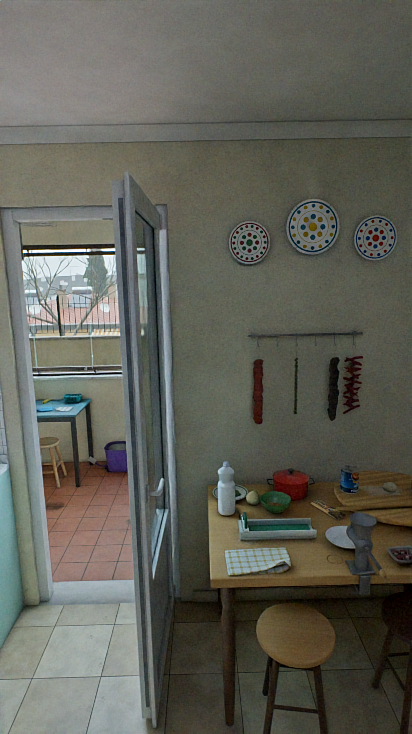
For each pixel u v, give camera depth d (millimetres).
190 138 2109
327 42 1400
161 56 1462
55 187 2149
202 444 2400
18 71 1541
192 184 2154
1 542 2294
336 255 2225
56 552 3083
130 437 1610
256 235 2178
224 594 1710
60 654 2212
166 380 2363
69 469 4525
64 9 1209
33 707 1932
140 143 2117
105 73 1568
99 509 3679
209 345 2301
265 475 2438
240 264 2227
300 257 2225
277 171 2148
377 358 2325
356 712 1878
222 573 1656
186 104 1844
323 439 2403
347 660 2141
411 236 2213
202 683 2032
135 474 1636
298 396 2357
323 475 2442
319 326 2290
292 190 2165
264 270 2234
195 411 2365
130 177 1453
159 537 2103
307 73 1600
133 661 2161
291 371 2332
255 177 2152
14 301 2276
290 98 1808
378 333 2300
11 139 2096
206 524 2487
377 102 1865
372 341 2308
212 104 1850
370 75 1625
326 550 1787
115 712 1901
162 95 1754
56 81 1619
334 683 2018
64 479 4285
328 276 2244
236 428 2386
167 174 2144
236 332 2290
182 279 2237
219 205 2174
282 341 2302
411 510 1944
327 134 2111
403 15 1268
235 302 2262
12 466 2409
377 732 1792
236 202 2172
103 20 1262
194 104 1846
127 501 3809
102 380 4569
